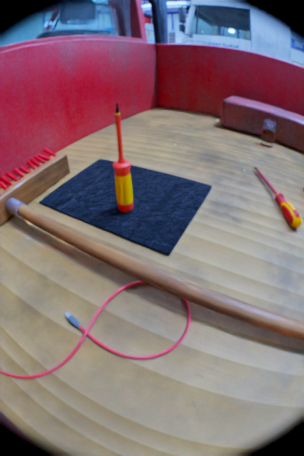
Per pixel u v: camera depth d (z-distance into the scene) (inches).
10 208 16.17
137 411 7.40
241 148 28.09
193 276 13.11
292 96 30.66
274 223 16.45
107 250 12.63
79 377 8.58
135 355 9.63
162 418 7.11
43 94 21.75
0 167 20.72
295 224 15.23
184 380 8.56
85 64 24.91
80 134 30.70
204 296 10.44
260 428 5.88
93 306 11.69
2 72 15.01
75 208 18.01
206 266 13.62
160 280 11.29
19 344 9.50
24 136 22.18
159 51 37.76
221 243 15.02
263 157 26.26
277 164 24.95
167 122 36.55
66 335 10.28
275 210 17.72
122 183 15.55
